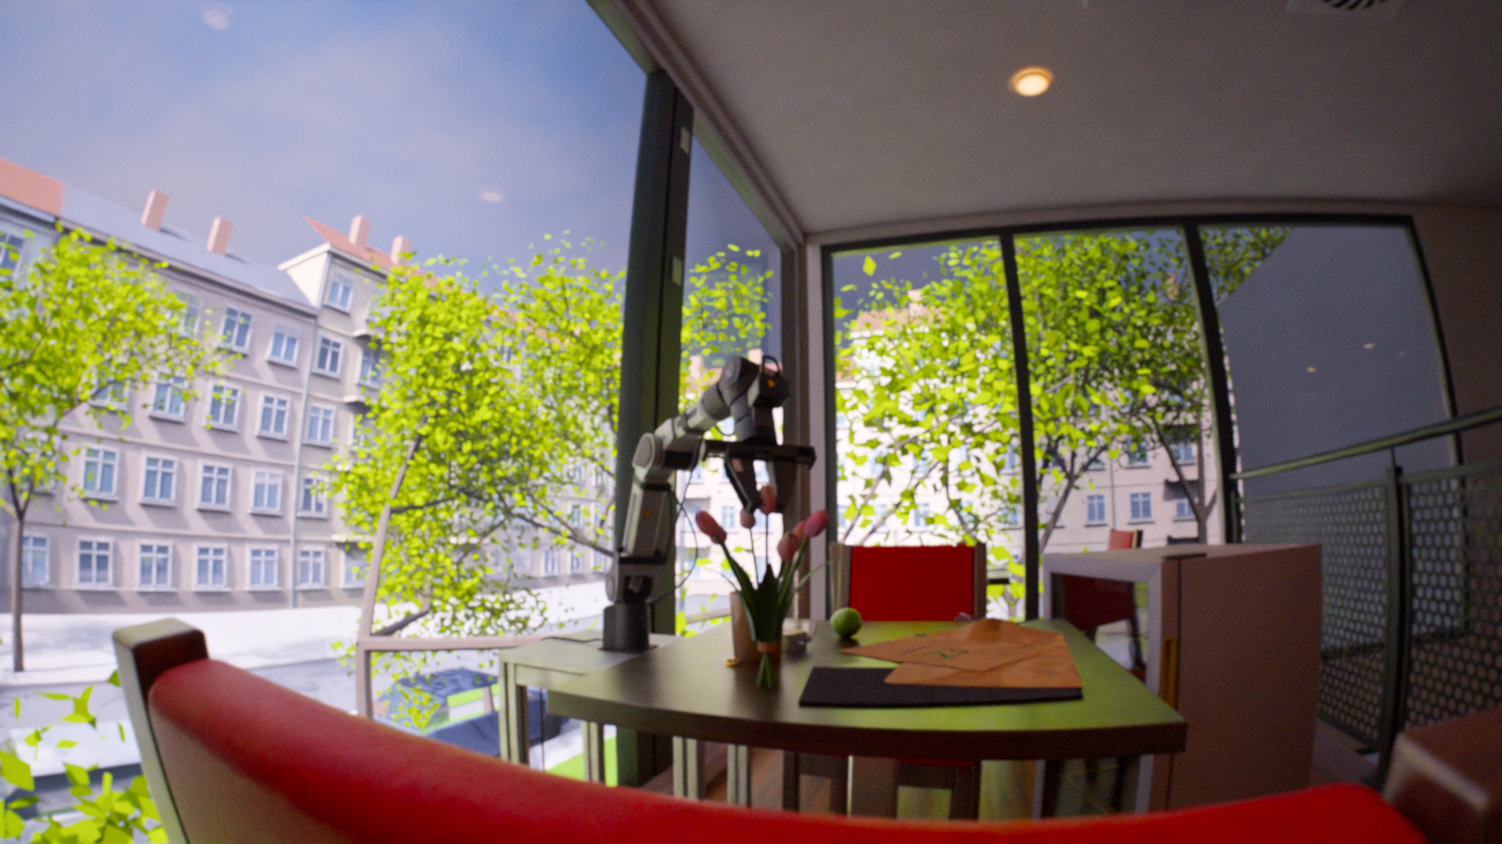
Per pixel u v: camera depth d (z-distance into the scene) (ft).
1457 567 6.729
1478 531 2.944
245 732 0.379
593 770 3.968
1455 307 7.125
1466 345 6.970
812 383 11.294
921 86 7.325
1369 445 4.602
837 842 0.301
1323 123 6.424
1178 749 1.458
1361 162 7.020
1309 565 3.017
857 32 6.398
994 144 8.508
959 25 6.137
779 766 6.874
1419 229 7.544
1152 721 1.524
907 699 2.017
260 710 0.410
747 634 2.747
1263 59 5.598
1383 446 4.356
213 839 0.390
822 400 11.177
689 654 2.890
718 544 2.484
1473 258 6.994
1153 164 8.457
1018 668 2.329
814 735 1.806
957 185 9.786
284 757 0.359
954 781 3.542
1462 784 0.172
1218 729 2.841
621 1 5.543
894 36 6.425
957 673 2.336
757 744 1.853
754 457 2.606
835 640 3.276
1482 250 6.906
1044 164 8.901
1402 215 7.776
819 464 10.999
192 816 0.402
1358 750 6.808
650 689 2.209
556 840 0.304
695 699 2.094
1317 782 4.208
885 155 9.026
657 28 6.093
